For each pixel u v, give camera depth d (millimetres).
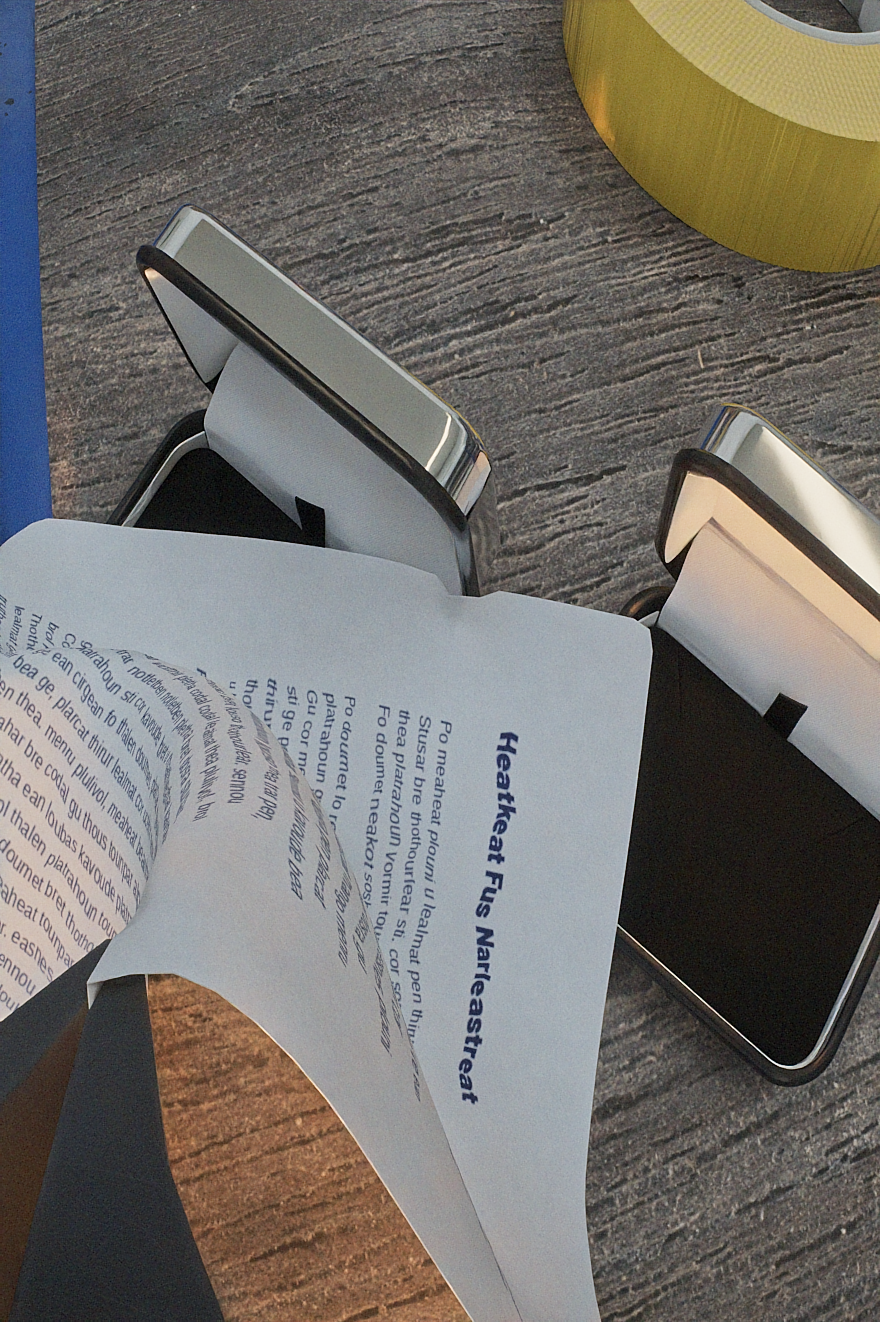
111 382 311
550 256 325
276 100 340
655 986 265
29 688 212
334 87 342
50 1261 75
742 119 290
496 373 313
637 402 312
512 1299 154
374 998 146
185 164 333
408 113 339
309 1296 246
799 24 293
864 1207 253
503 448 307
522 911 260
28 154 337
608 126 331
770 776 272
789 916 262
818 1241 251
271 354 223
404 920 262
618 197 332
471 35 349
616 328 319
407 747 259
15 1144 94
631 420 310
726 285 324
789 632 266
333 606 263
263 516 288
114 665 211
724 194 313
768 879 265
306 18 351
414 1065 152
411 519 272
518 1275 224
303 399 278
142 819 189
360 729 261
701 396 313
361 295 320
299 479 278
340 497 275
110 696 208
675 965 259
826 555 213
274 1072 261
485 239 326
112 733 205
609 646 245
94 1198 82
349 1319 245
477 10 353
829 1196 254
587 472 306
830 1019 255
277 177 331
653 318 320
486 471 225
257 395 281
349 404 220
